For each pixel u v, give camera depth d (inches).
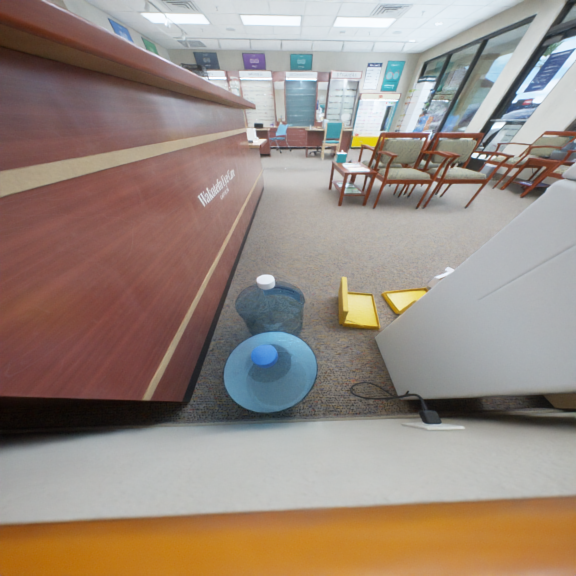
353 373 31.65
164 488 5.12
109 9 132.67
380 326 38.92
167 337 22.80
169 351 22.73
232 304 43.36
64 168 12.65
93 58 12.10
